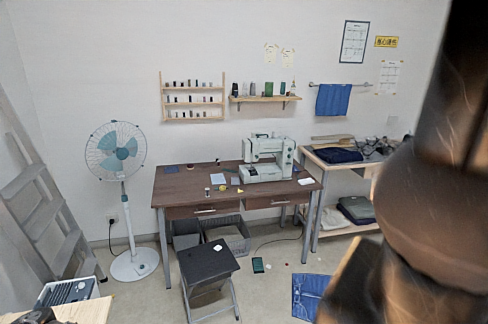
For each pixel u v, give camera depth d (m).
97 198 2.162
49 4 1.627
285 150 1.906
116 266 2.110
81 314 0.912
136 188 2.215
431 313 0.069
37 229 1.398
